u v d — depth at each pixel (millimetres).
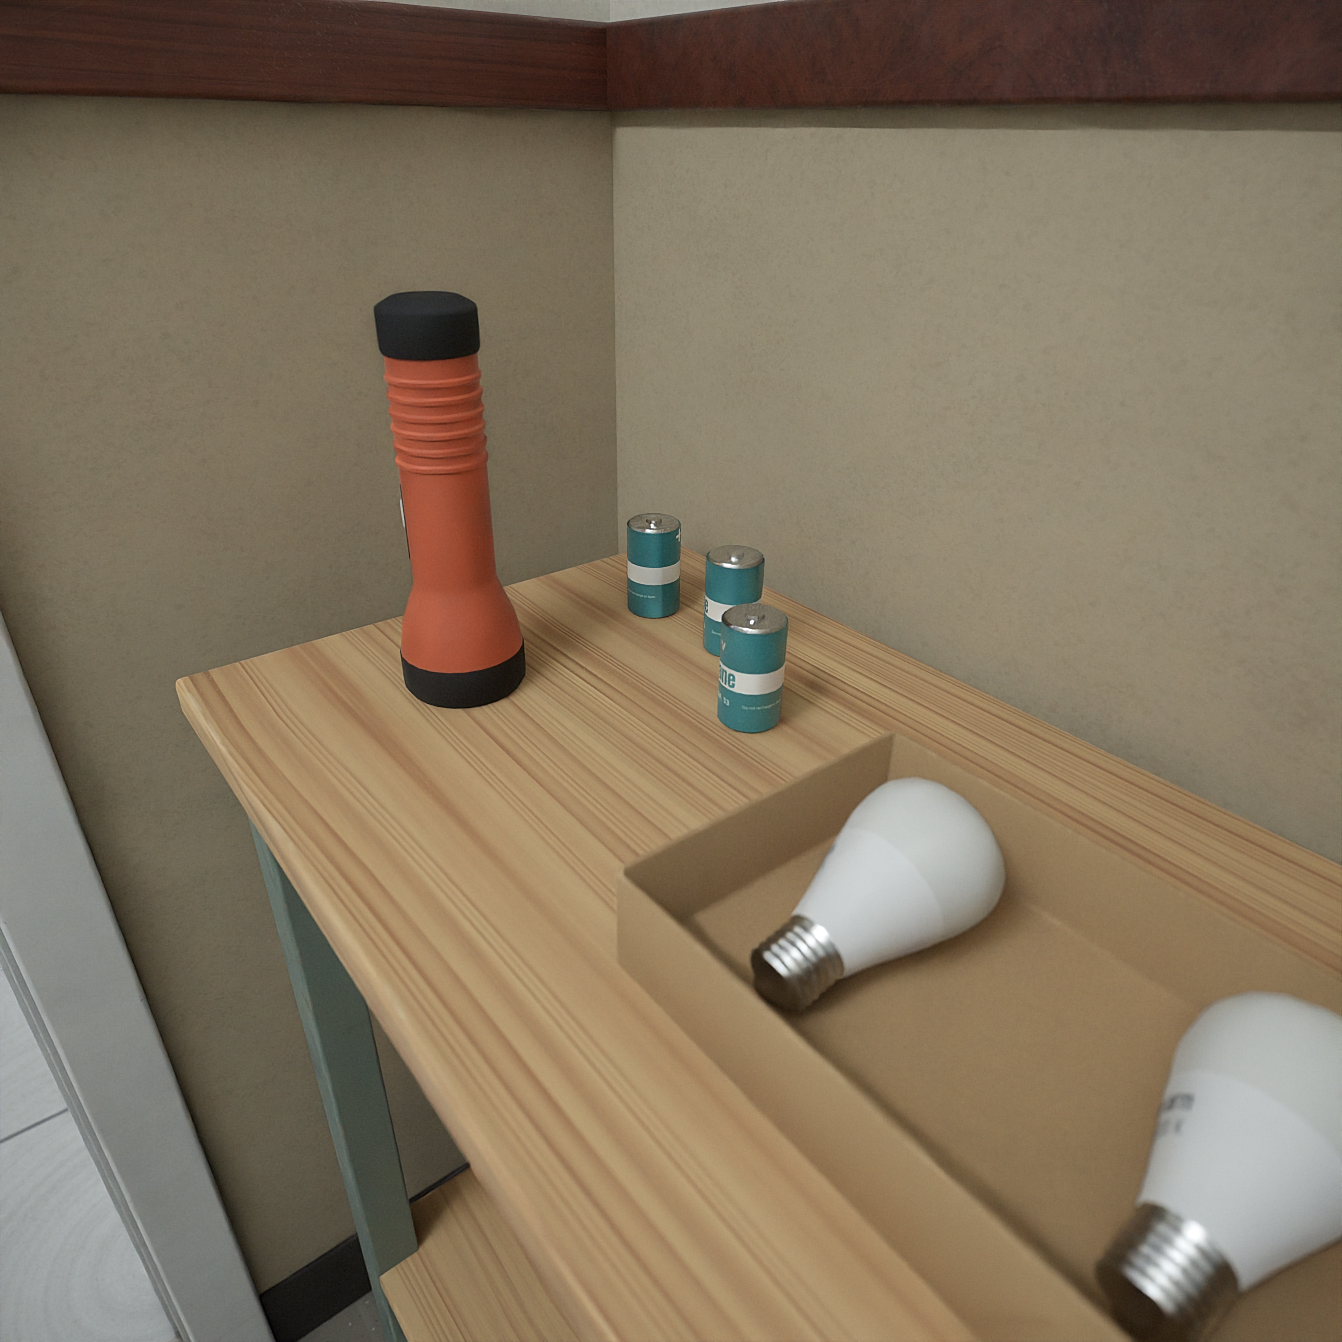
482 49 571
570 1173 279
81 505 546
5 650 539
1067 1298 210
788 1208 271
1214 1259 229
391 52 541
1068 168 422
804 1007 314
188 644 615
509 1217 282
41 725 568
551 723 492
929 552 548
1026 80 414
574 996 337
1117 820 428
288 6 502
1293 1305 247
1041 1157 282
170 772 642
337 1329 967
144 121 493
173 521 580
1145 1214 242
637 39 593
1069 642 494
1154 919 333
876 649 567
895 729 491
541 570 768
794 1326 244
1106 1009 331
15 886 595
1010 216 450
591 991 339
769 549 657
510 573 751
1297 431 383
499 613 496
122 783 625
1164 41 368
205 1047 750
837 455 582
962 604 541
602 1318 246
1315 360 371
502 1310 726
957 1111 295
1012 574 509
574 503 762
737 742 479
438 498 455
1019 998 335
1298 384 378
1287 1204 232
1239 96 355
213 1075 766
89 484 544
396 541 678
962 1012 329
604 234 684
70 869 612
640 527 574
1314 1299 249
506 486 717
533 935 362
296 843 407
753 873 382
